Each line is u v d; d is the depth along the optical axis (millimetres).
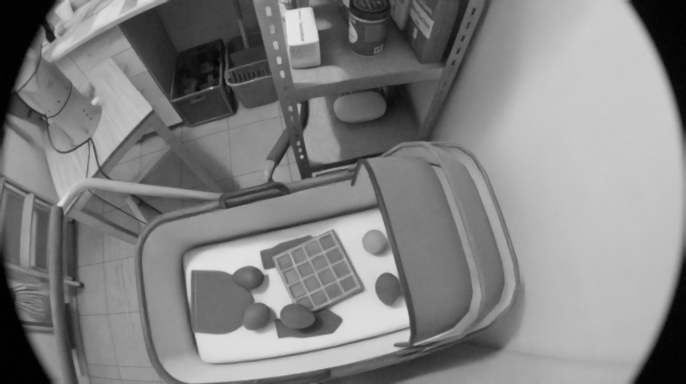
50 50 782
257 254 757
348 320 702
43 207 1063
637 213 261
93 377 1079
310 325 689
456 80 695
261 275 700
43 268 1031
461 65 649
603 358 316
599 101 296
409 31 614
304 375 505
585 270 381
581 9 261
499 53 494
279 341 682
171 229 644
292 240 764
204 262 746
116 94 759
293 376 506
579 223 389
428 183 439
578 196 384
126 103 742
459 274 394
